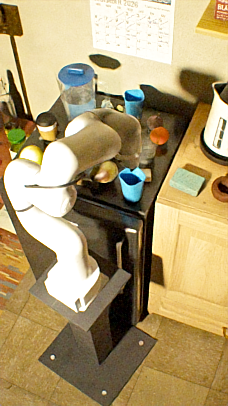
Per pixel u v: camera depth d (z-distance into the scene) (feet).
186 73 4.654
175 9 4.069
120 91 5.256
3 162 5.786
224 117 3.913
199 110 4.752
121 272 4.279
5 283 6.814
